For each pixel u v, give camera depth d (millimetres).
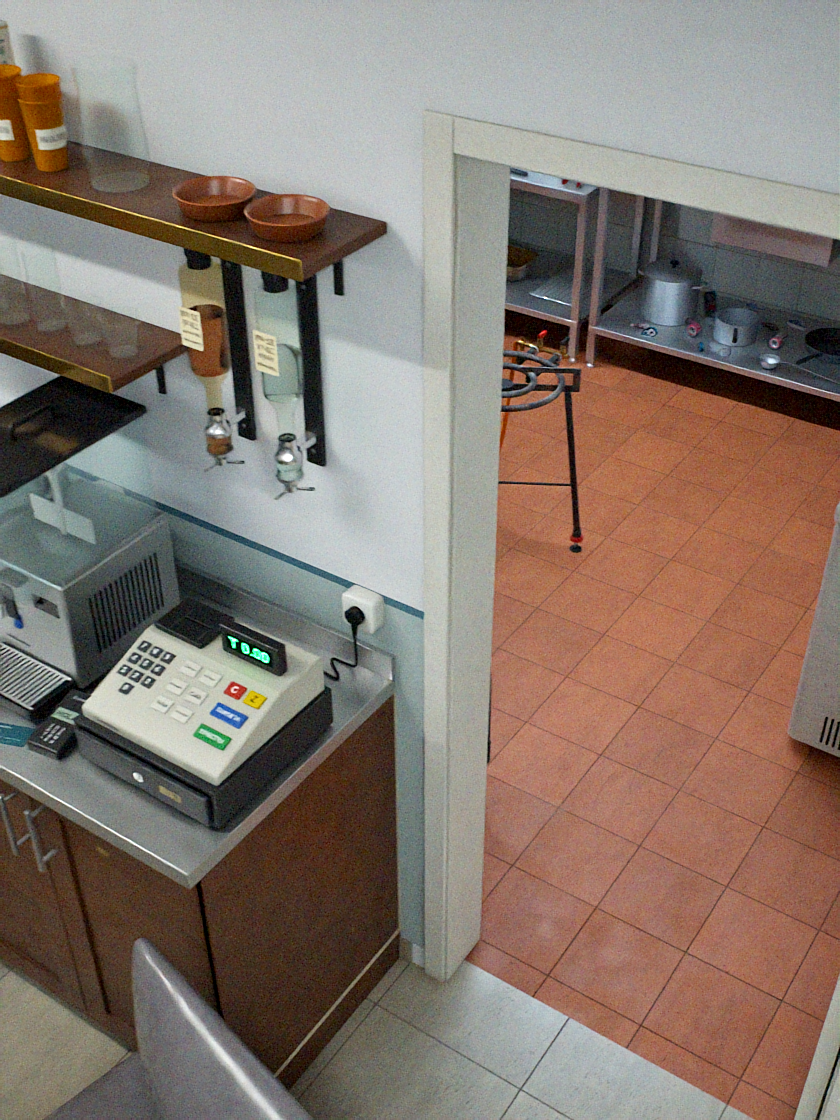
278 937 2613
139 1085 2427
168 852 2282
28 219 2578
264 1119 2100
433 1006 3093
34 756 2474
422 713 2669
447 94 1892
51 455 2335
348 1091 2916
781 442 5178
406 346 2185
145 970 2332
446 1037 3026
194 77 2148
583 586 4419
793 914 3308
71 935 2762
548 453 5114
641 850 3480
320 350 2304
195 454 2659
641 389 5531
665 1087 2923
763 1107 2883
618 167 1784
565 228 6132
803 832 3530
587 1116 2867
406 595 2510
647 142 1754
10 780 2458
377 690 2622
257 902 2487
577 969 3176
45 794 2401
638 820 3566
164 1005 2279
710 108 1681
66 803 2376
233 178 2139
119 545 2548
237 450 2576
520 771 3717
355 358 2266
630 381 5589
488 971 3172
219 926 2395
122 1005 2822
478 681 2677
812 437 5208
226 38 2069
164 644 2466
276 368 2208
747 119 1661
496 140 1871
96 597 2542
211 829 2325
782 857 3459
